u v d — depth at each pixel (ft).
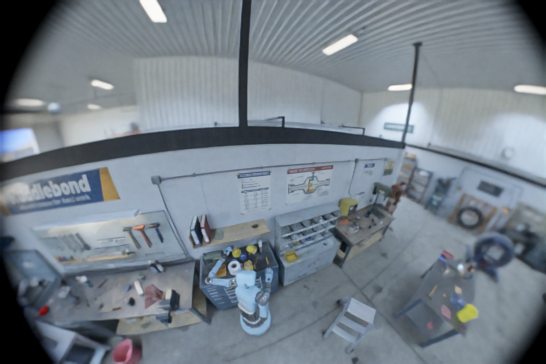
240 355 3.805
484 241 6.151
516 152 5.903
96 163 2.569
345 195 8.745
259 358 3.789
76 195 2.382
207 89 13.969
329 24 7.490
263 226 5.946
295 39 10.038
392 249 9.734
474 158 10.207
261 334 4.608
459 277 4.146
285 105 19.143
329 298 6.577
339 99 22.574
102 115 23.340
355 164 7.885
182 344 3.649
